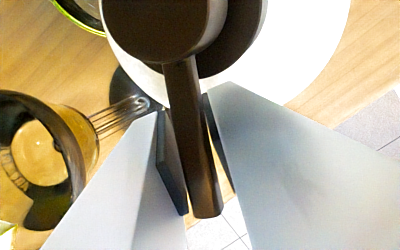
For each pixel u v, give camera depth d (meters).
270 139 0.068
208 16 0.078
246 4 0.096
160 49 0.081
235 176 0.061
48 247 0.065
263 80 0.124
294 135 0.066
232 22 0.098
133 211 0.064
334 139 0.060
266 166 0.060
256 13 0.096
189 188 0.091
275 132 0.070
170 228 0.079
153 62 0.082
